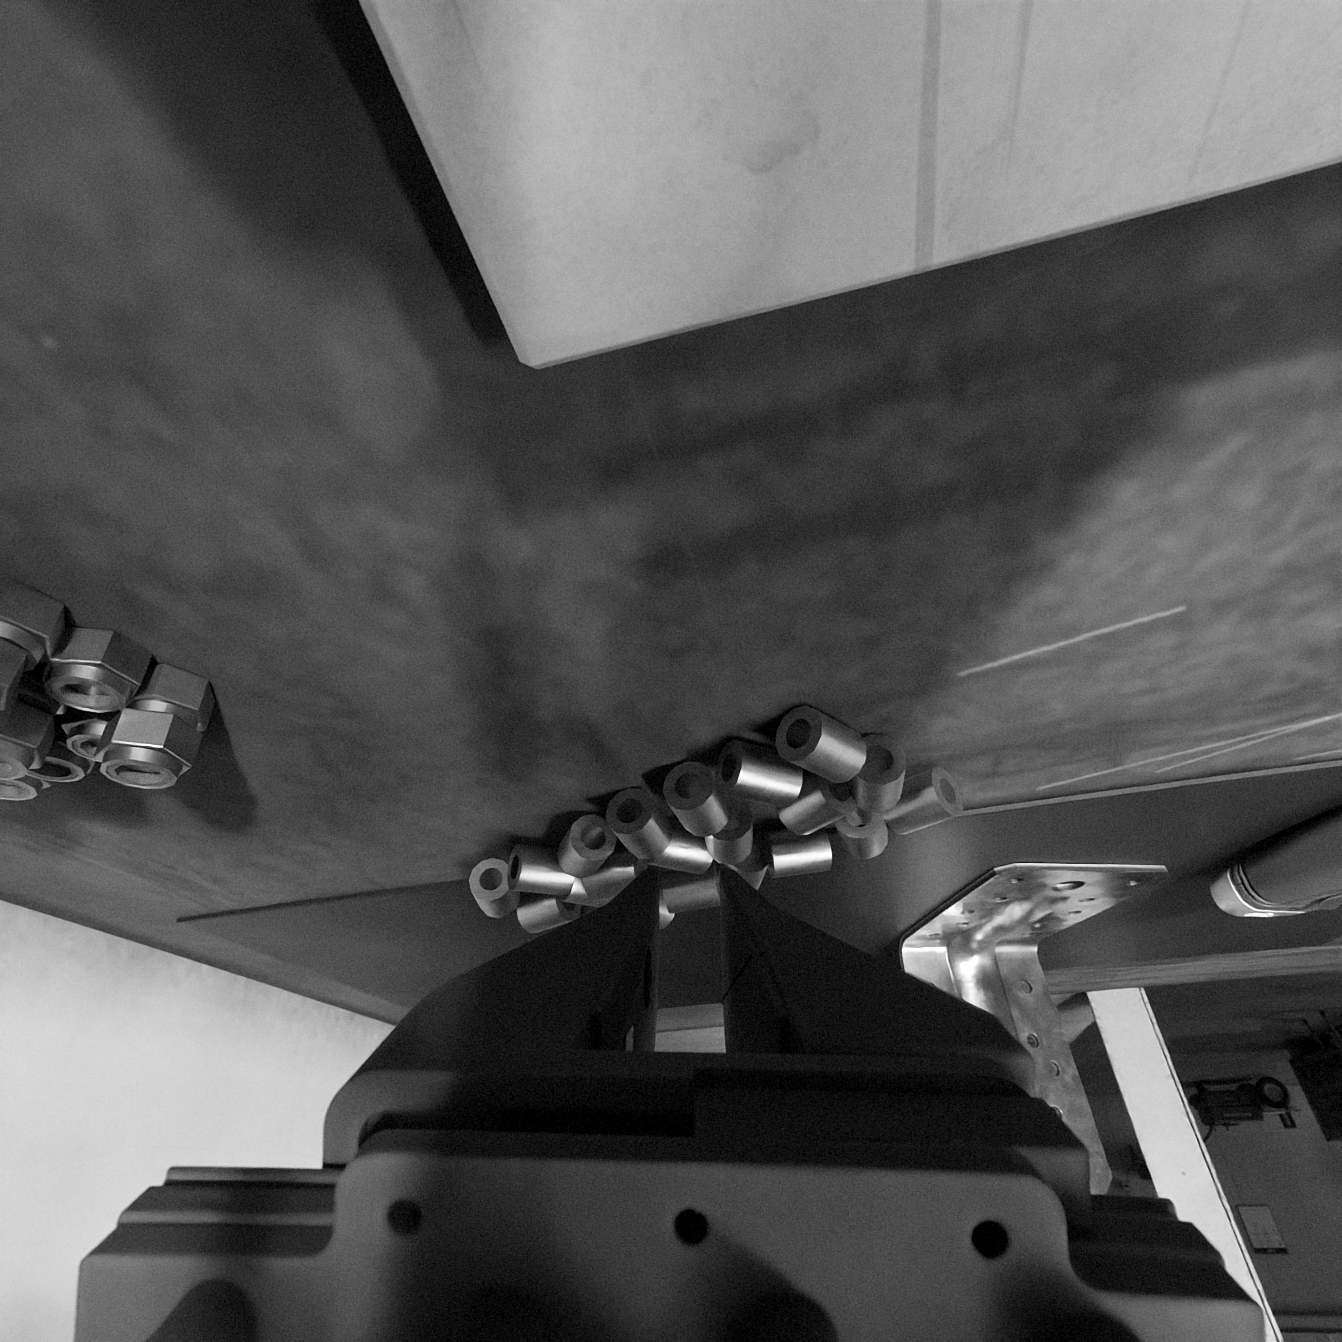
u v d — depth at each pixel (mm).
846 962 95
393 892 259
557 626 149
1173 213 90
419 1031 75
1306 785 219
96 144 80
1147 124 71
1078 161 74
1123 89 69
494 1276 55
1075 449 118
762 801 184
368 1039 453
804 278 82
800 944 102
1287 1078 10131
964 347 103
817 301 97
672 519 127
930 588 144
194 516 122
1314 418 116
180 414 106
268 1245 57
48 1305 266
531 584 139
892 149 72
